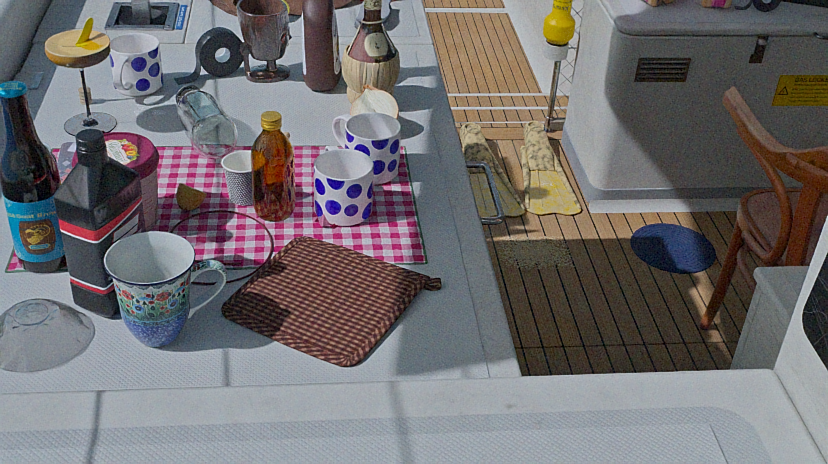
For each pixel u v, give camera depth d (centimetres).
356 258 135.7
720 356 267.6
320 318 125.5
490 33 611.9
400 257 137.7
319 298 128.6
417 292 130.4
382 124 154.8
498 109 427.4
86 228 116.6
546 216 318.0
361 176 139.0
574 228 313.3
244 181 143.2
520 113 425.4
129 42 173.7
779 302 137.5
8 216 127.0
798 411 99.8
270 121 134.7
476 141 341.2
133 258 119.5
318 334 123.2
